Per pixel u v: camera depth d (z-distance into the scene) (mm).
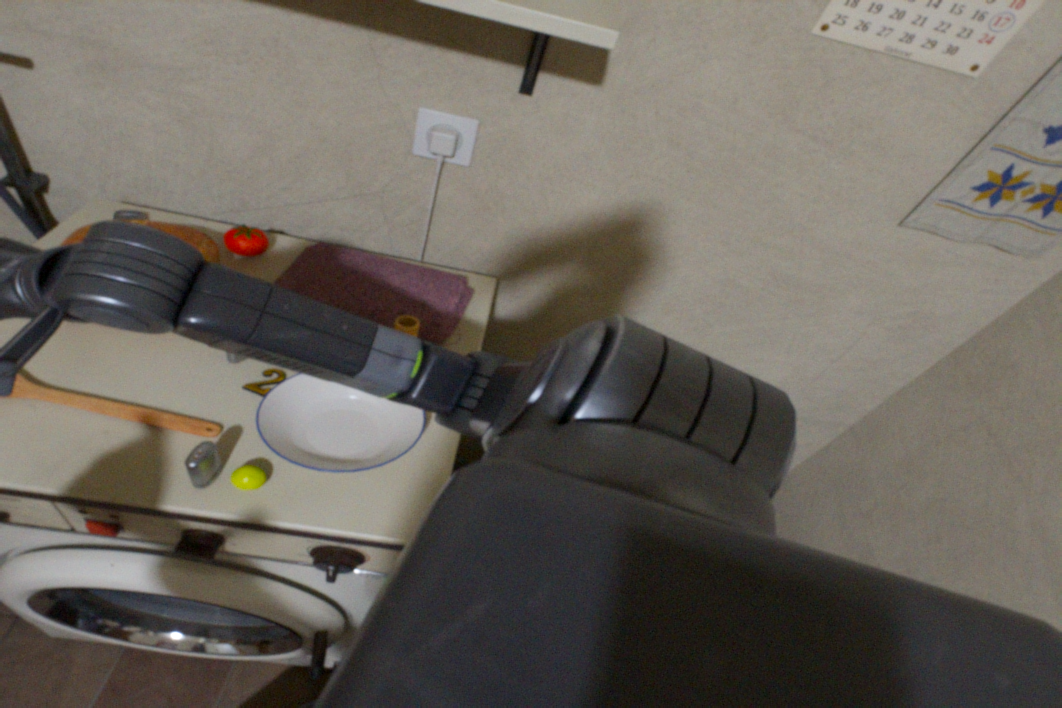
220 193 1025
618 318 252
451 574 129
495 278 1022
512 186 974
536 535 139
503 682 115
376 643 120
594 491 153
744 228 1007
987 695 135
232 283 432
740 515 191
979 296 1088
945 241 999
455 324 893
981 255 1016
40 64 867
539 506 145
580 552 138
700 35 775
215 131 933
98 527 671
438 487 709
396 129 909
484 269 1120
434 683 113
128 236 393
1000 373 1085
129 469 644
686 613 133
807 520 1489
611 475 187
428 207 990
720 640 131
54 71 874
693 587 138
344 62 835
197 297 420
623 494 156
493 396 443
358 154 947
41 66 870
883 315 1141
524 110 871
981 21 737
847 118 847
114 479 633
